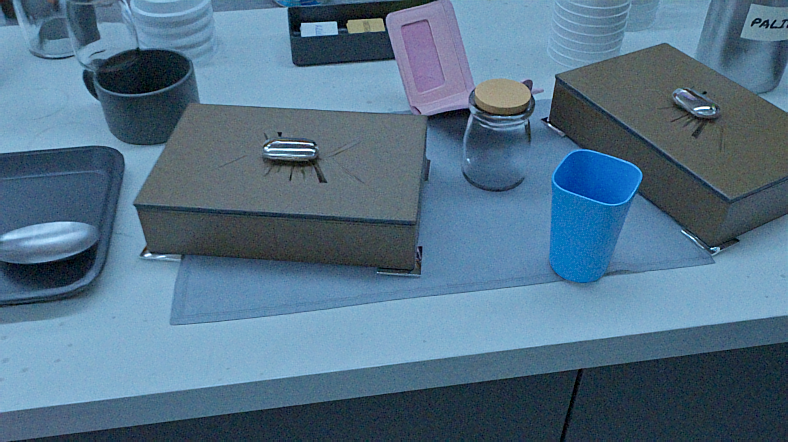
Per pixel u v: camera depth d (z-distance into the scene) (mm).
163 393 557
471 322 610
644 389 676
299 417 622
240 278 647
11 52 956
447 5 854
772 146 694
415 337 598
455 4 1064
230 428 618
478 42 977
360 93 880
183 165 668
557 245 622
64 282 640
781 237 689
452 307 622
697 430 739
